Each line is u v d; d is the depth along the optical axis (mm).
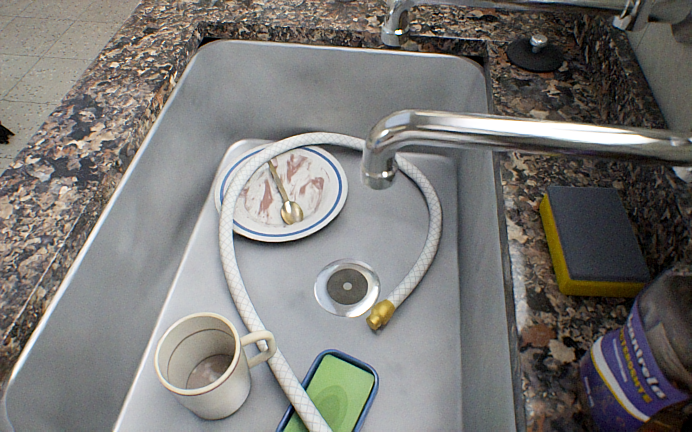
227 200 651
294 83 686
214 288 608
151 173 533
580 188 406
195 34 621
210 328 503
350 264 631
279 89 697
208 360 543
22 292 373
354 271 625
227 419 509
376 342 564
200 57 631
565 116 512
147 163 523
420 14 643
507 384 358
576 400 324
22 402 365
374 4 659
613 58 491
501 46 595
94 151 473
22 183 446
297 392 487
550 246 395
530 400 324
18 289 375
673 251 358
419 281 604
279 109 726
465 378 516
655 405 251
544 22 633
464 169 668
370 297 601
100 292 457
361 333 571
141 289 535
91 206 437
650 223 394
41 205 429
